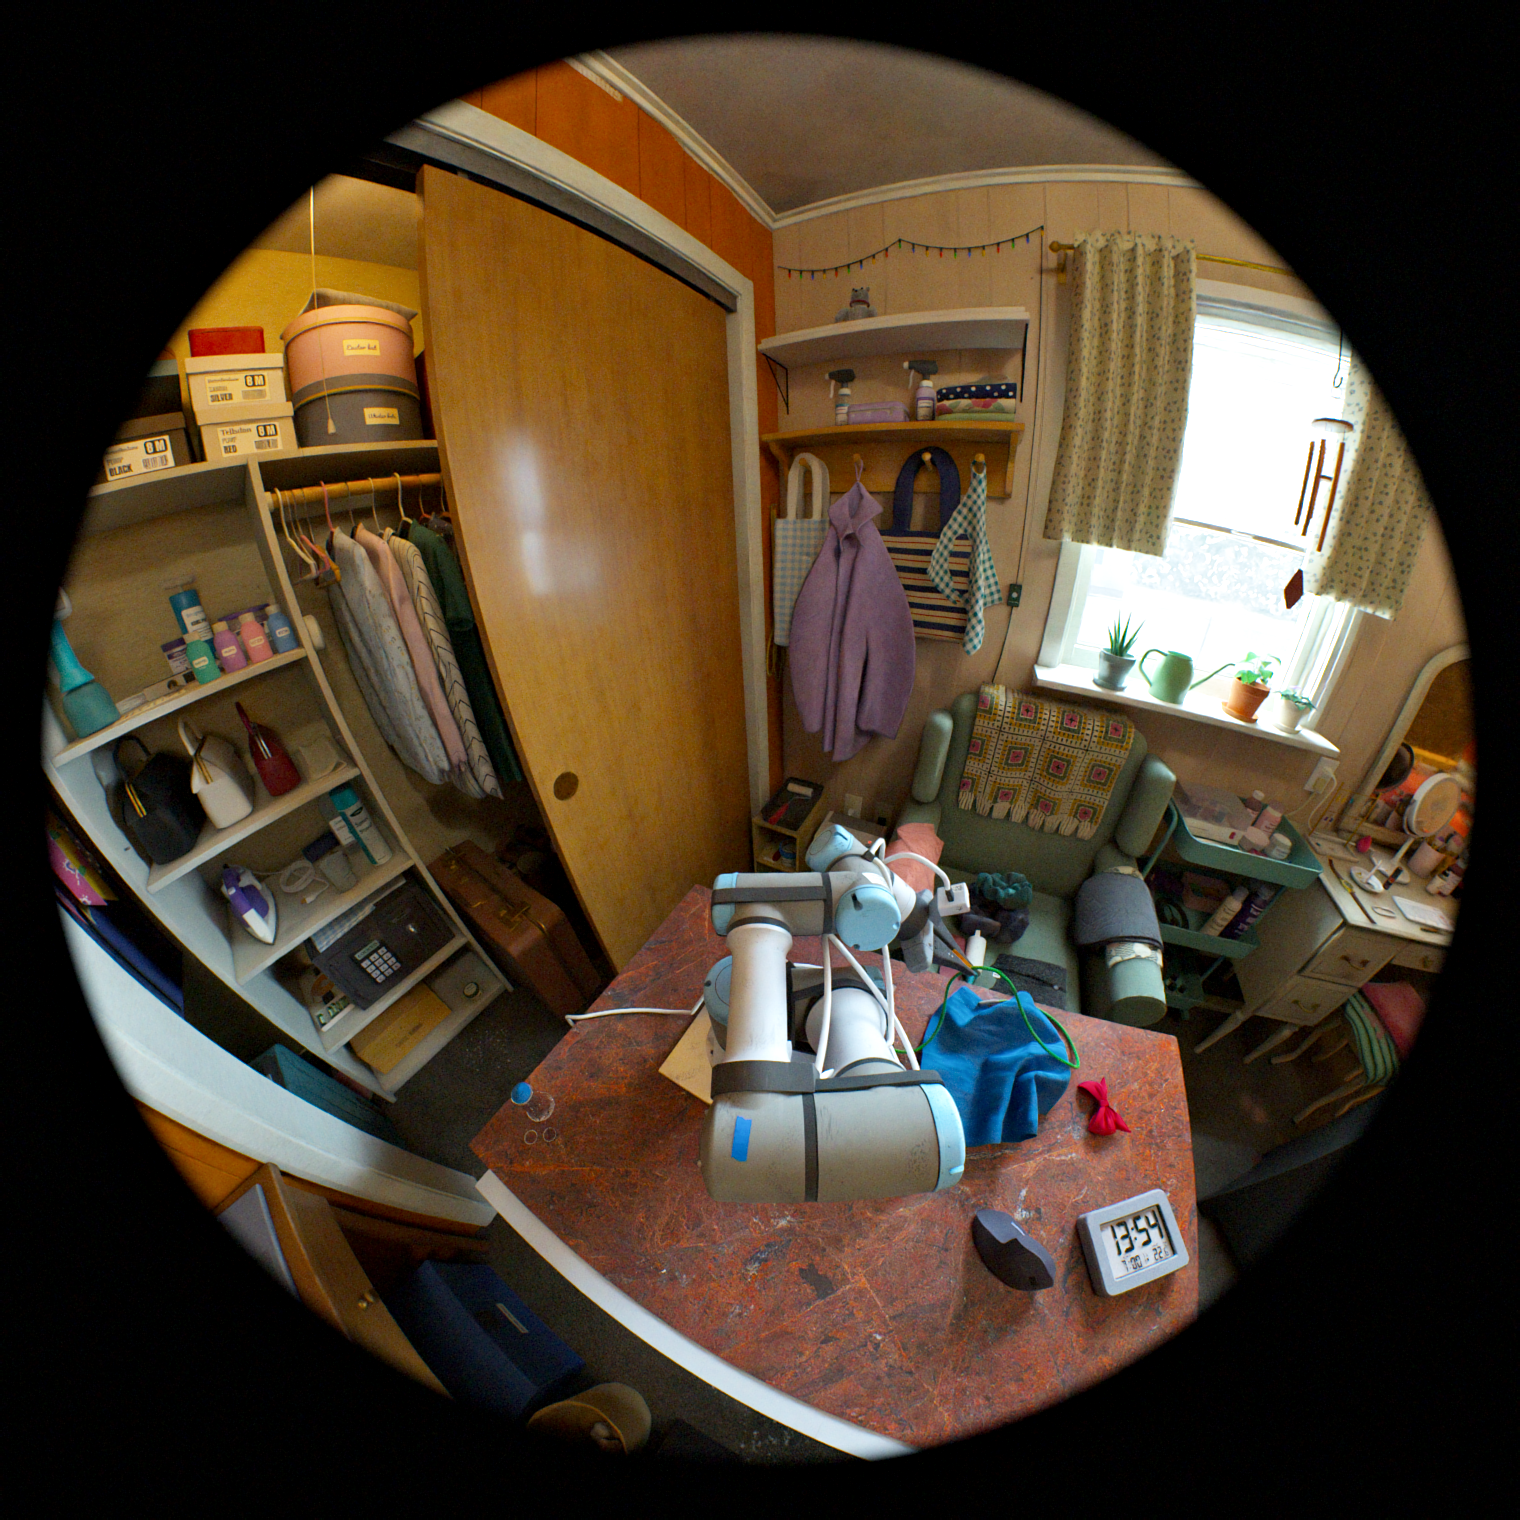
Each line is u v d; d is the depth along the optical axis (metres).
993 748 1.062
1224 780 0.887
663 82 0.306
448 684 0.813
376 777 1.079
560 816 0.778
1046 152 0.381
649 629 0.887
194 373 0.294
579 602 0.707
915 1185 0.186
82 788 0.289
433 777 0.890
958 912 0.442
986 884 0.974
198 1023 0.583
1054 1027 0.523
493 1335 0.345
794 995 0.426
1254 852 0.727
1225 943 0.779
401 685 0.716
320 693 0.714
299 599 0.780
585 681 0.765
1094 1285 0.220
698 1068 0.516
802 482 1.133
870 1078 0.253
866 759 1.513
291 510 0.686
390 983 0.898
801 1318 0.253
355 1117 0.644
